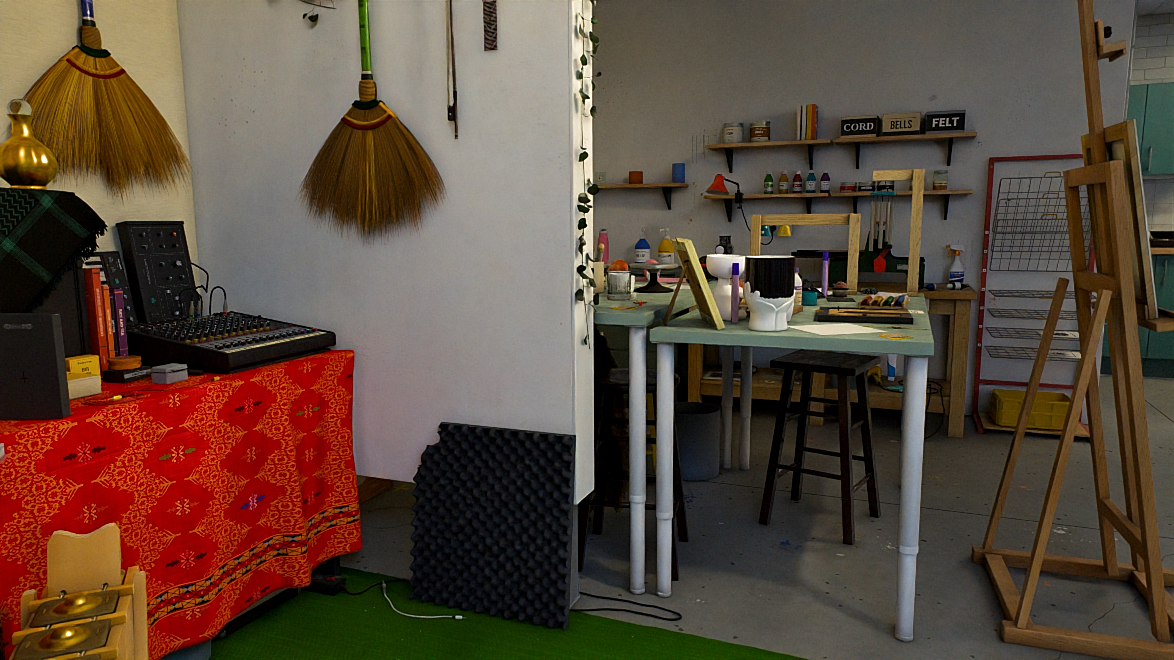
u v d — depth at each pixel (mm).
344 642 2166
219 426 1996
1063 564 2559
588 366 2290
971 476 3519
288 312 2556
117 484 1741
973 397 4542
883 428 4321
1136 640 2083
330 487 2411
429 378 2387
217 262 2639
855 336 2121
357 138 2325
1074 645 2100
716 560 2669
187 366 2177
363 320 2449
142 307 2376
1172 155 5556
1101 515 2454
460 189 2260
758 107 4810
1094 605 2360
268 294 2576
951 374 4106
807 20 4642
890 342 2046
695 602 2380
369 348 2455
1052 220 4318
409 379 2414
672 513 2382
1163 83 5522
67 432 1634
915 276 3177
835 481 3460
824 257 3152
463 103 2219
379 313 2423
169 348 2153
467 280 2291
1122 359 2200
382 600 2401
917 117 4326
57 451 1617
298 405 2261
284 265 2536
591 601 2390
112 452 1727
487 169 2219
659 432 2339
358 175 2332
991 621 2266
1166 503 3188
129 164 2424
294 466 2208
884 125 4392
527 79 2137
